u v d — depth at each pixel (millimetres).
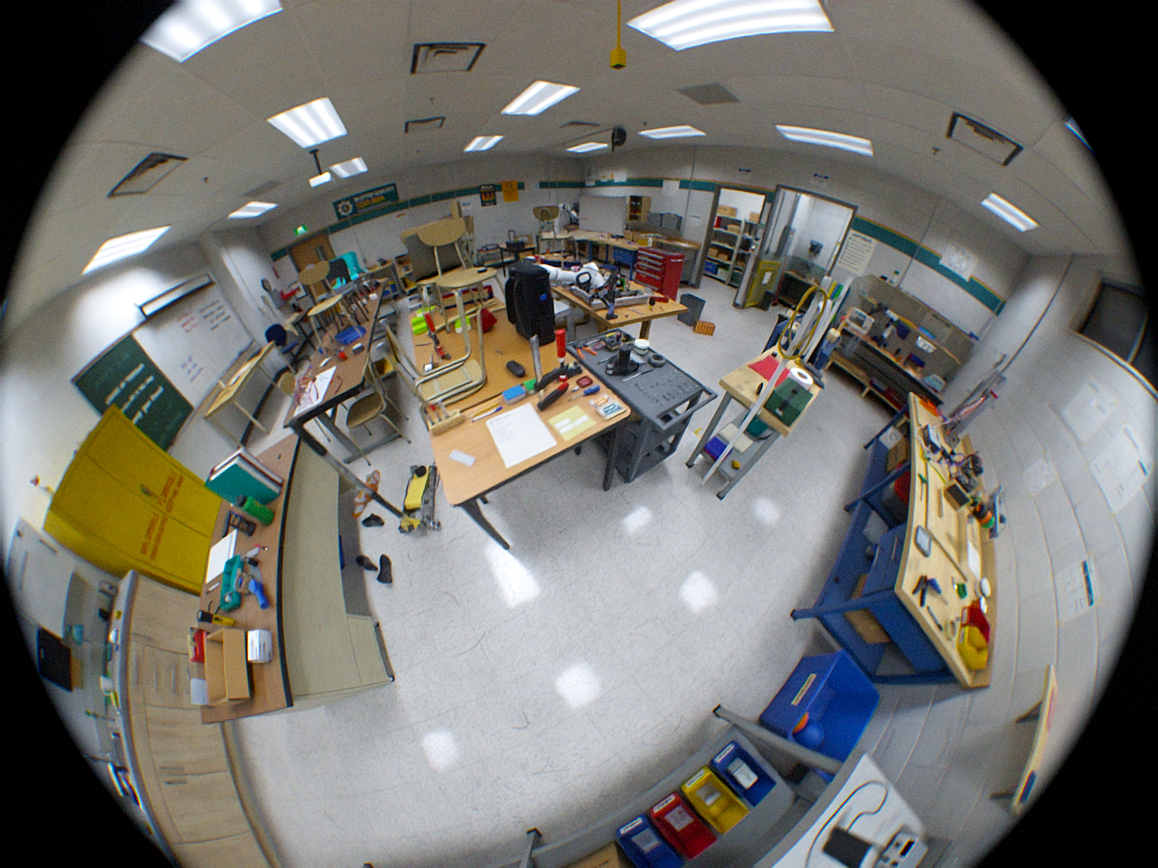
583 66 943
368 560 1238
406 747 612
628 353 1193
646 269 3291
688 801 401
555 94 1435
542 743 723
